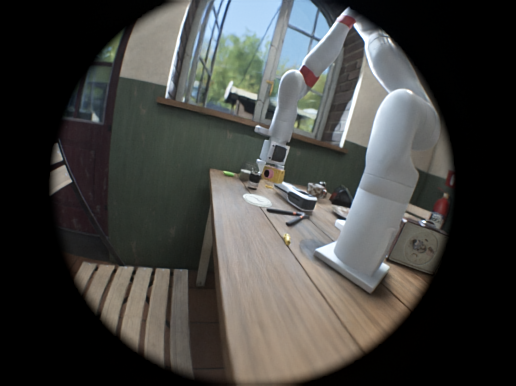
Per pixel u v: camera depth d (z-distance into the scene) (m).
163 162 0.957
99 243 1.161
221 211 0.455
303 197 0.605
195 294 1.015
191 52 1.048
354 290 0.271
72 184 0.438
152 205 1.009
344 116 1.226
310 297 0.240
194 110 0.891
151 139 0.908
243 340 0.162
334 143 1.293
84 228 1.178
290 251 0.350
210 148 0.998
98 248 1.112
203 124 0.952
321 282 0.277
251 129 1.022
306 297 0.238
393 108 0.263
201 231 1.133
